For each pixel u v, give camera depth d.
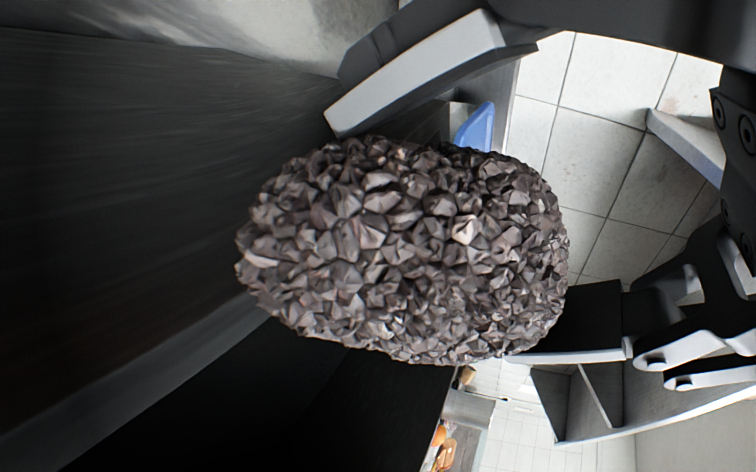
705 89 0.389
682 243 0.584
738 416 1.240
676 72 0.381
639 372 0.582
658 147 0.457
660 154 0.465
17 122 0.058
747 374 0.061
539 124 0.455
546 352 0.063
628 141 0.457
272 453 0.180
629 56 0.376
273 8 0.121
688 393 0.386
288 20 0.127
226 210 0.050
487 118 0.373
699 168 0.329
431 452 0.742
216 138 0.065
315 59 0.148
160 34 0.099
